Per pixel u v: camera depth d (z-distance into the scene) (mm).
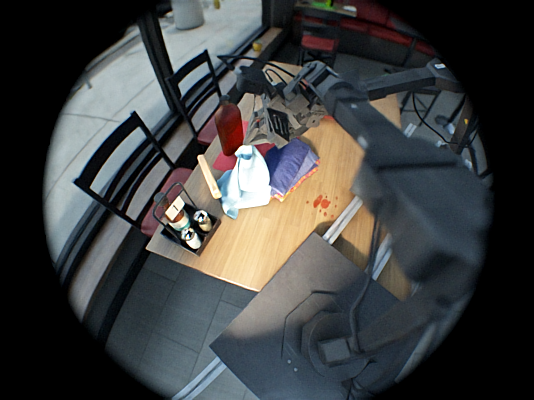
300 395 353
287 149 711
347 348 253
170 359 961
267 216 604
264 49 1870
